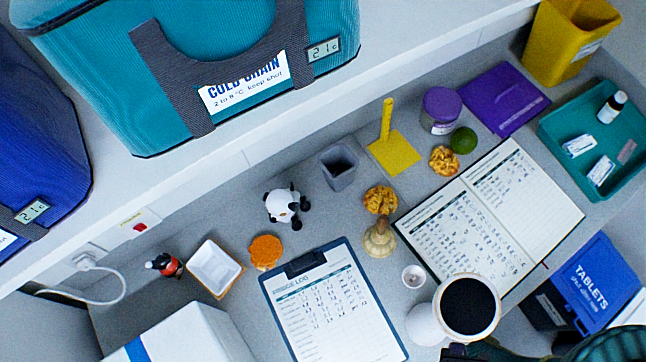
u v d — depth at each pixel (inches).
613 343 17.80
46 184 12.23
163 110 12.96
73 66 9.69
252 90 14.39
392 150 37.91
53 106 13.63
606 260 47.51
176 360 23.47
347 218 35.41
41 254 13.77
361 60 16.82
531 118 38.31
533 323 61.20
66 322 30.18
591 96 39.03
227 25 11.44
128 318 32.45
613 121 37.97
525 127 38.42
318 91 16.18
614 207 33.71
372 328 30.86
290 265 33.55
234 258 32.98
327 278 32.97
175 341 24.04
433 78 39.27
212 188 31.64
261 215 36.11
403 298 31.90
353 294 32.22
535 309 57.79
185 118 13.77
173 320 24.68
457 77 41.83
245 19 11.62
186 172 15.20
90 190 14.60
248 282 33.41
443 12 18.05
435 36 17.28
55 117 13.39
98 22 8.91
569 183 35.26
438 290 19.92
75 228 14.18
